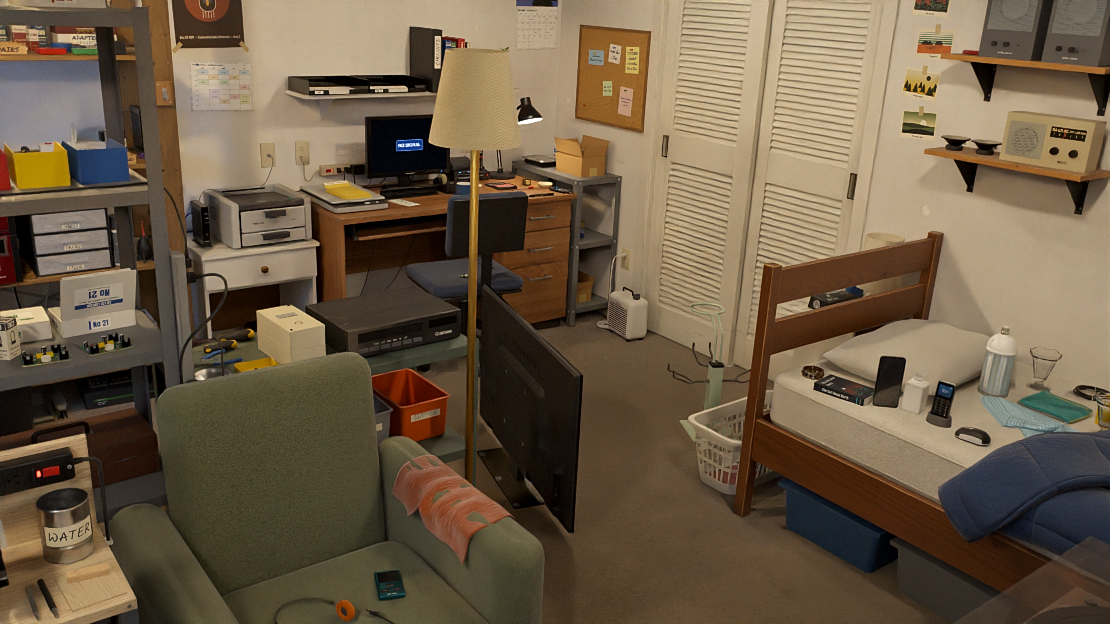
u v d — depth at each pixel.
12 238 3.452
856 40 3.858
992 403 2.995
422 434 2.845
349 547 2.370
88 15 1.941
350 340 2.526
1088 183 3.161
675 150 4.728
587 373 4.506
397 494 2.365
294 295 4.524
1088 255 3.200
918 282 3.730
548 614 2.761
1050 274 3.312
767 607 2.843
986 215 3.464
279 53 4.356
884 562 3.067
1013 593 2.551
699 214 4.683
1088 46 2.922
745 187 4.400
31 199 1.980
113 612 1.458
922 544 2.756
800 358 3.756
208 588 1.869
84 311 2.277
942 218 3.605
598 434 3.894
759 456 3.220
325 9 4.427
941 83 3.522
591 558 3.043
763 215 4.395
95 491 2.337
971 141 3.318
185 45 4.099
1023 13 3.064
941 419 2.812
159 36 3.559
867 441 2.889
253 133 4.389
